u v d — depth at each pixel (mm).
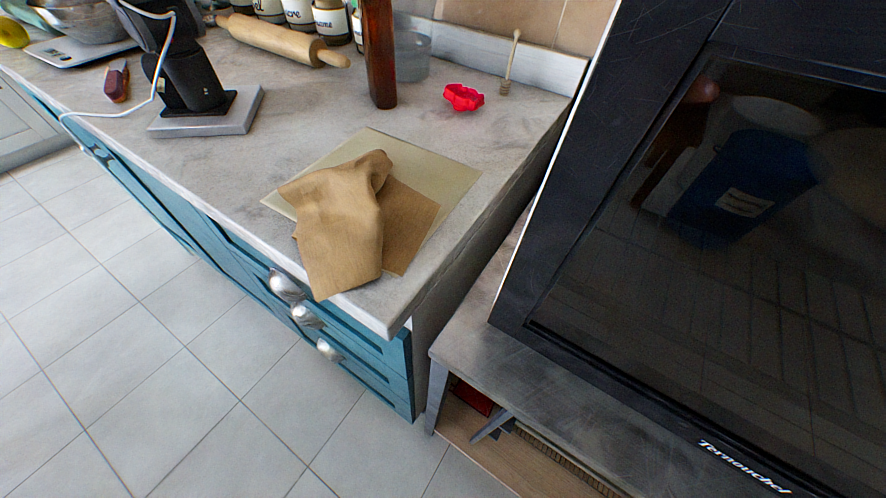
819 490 245
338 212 355
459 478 933
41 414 1011
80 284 1310
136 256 1406
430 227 389
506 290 301
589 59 563
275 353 1151
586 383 353
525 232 236
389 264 350
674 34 121
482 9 612
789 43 107
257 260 614
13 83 1591
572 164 179
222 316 1237
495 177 453
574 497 789
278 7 793
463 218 400
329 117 544
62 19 603
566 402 340
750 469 270
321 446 975
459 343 379
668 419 290
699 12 113
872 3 93
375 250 332
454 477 934
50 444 961
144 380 1082
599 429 325
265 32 662
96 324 1203
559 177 189
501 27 614
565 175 186
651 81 134
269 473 930
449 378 480
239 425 1005
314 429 1003
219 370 1109
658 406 286
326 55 624
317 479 923
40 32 752
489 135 521
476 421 890
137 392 1058
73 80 606
